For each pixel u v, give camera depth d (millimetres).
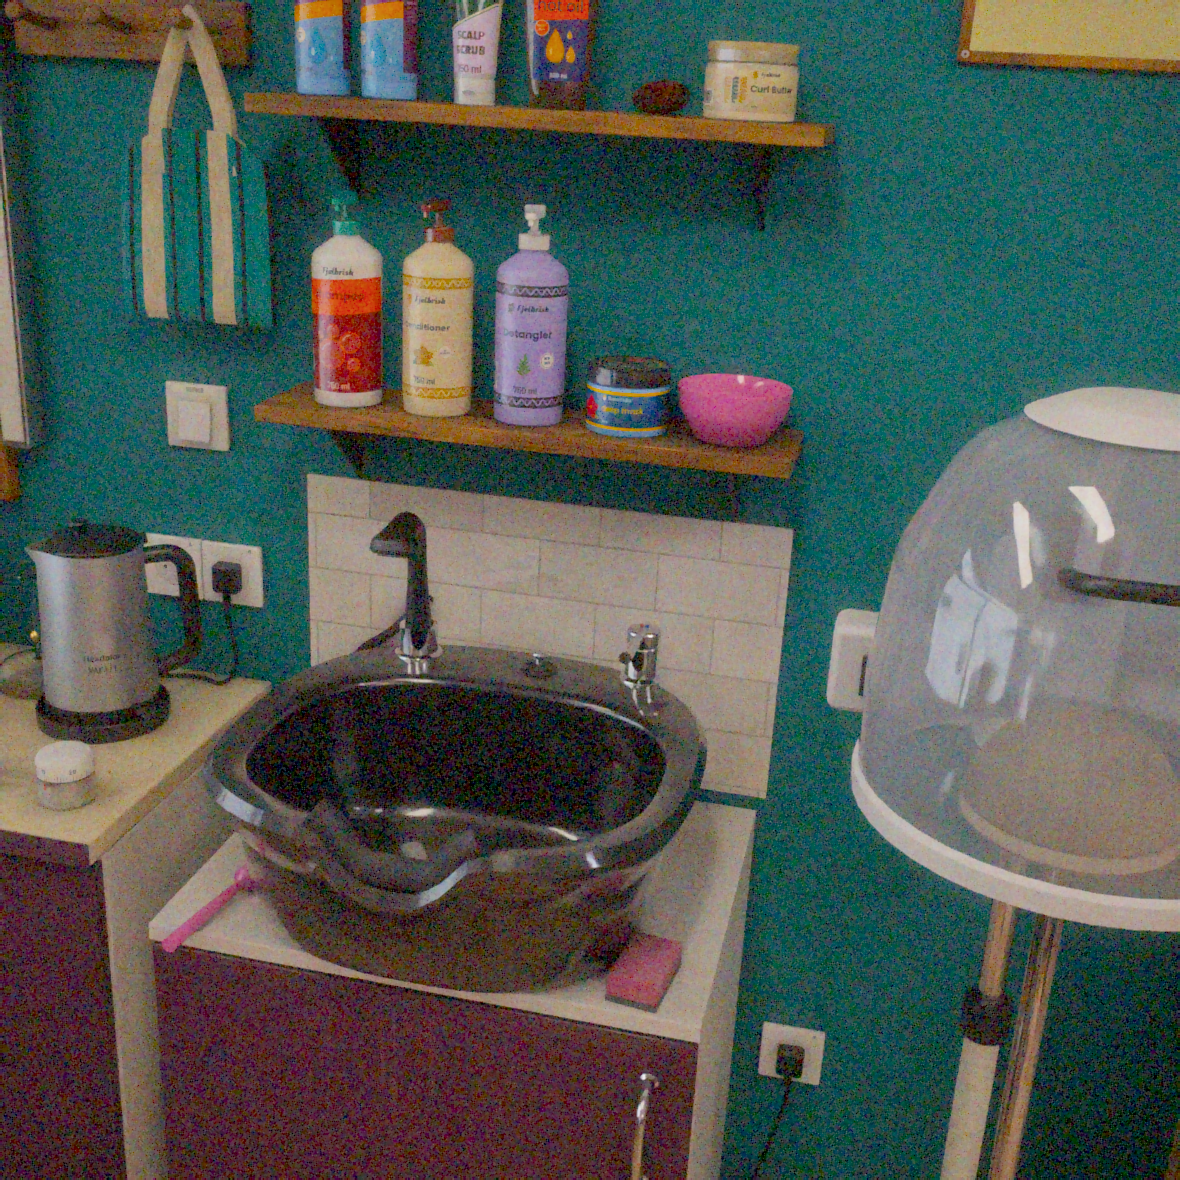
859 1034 1883
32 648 1972
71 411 1847
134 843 1593
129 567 1685
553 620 1778
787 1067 1883
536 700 1668
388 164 1645
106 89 1693
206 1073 1551
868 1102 1914
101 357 1812
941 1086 1880
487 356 1693
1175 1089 1802
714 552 1700
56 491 1892
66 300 1796
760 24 1504
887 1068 1890
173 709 1811
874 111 1506
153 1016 1691
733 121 1398
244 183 1621
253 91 1653
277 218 1697
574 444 1544
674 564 1717
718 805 1809
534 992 1418
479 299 1672
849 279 1568
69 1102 1641
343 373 1607
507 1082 1460
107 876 1544
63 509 1899
